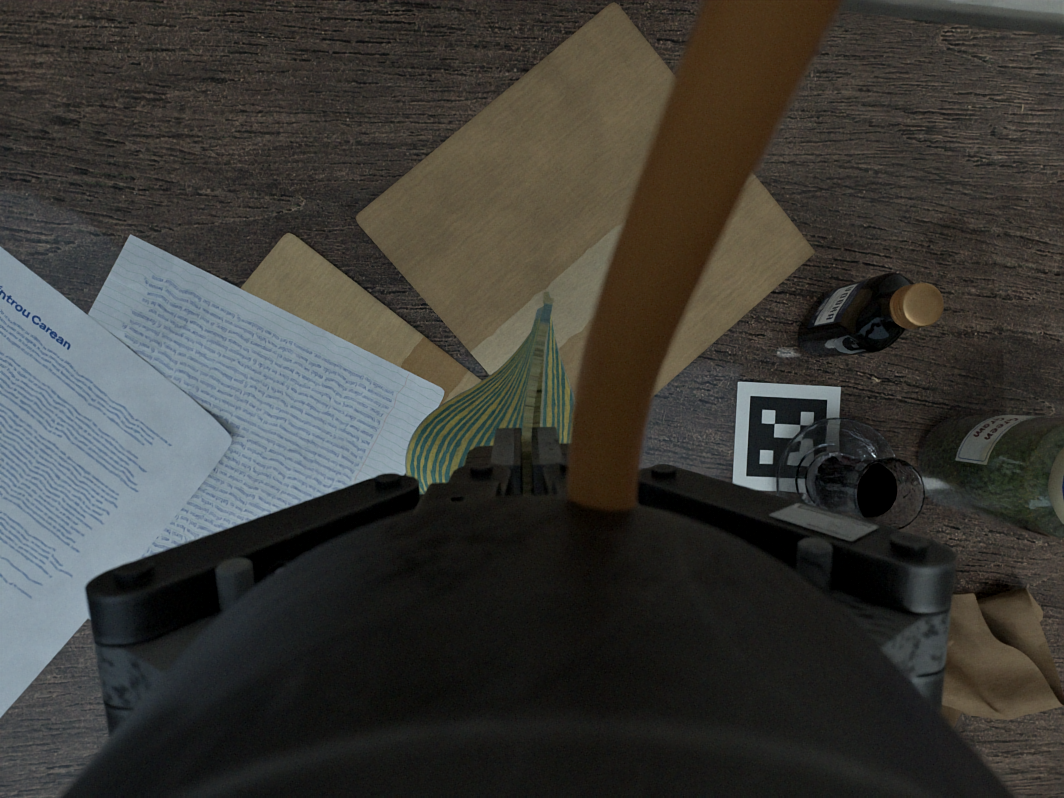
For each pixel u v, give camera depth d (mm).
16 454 570
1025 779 673
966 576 664
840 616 52
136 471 577
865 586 105
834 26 641
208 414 578
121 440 575
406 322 599
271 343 587
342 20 594
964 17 716
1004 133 660
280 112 589
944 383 658
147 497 578
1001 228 662
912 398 655
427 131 603
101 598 96
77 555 574
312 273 590
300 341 590
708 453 635
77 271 574
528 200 609
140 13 576
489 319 603
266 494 589
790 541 113
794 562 113
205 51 582
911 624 99
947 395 659
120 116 576
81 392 573
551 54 609
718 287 627
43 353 571
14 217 569
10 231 568
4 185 568
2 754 575
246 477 587
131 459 576
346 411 595
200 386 582
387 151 599
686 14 626
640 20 621
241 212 587
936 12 710
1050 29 730
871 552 104
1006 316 664
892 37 647
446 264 602
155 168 579
